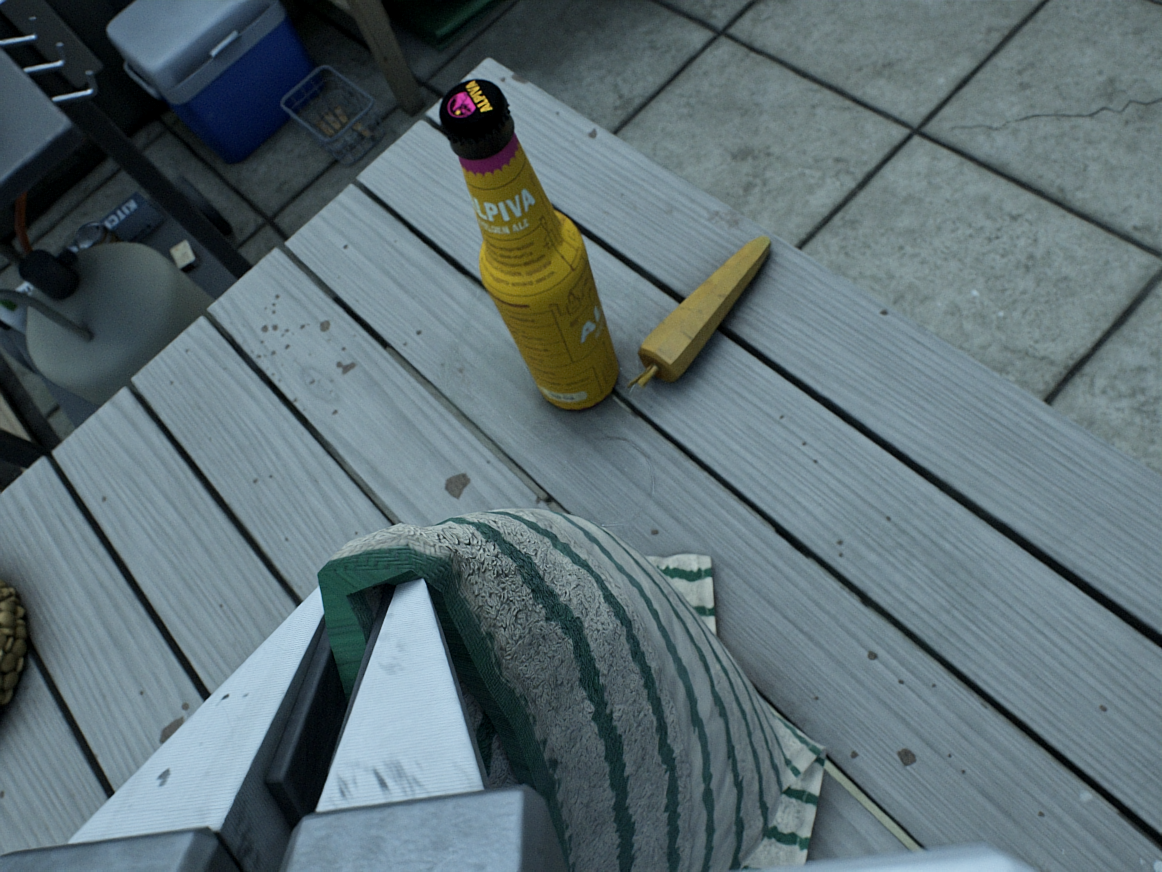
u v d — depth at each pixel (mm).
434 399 507
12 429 1519
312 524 492
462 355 515
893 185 1317
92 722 473
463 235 554
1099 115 1281
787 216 1343
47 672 503
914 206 1293
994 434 420
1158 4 1344
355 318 588
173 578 499
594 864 173
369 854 55
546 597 130
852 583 408
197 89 1526
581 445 472
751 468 443
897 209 1298
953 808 360
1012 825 353
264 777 70
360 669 80
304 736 75
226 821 63
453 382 509
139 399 571
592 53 1592
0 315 1248
